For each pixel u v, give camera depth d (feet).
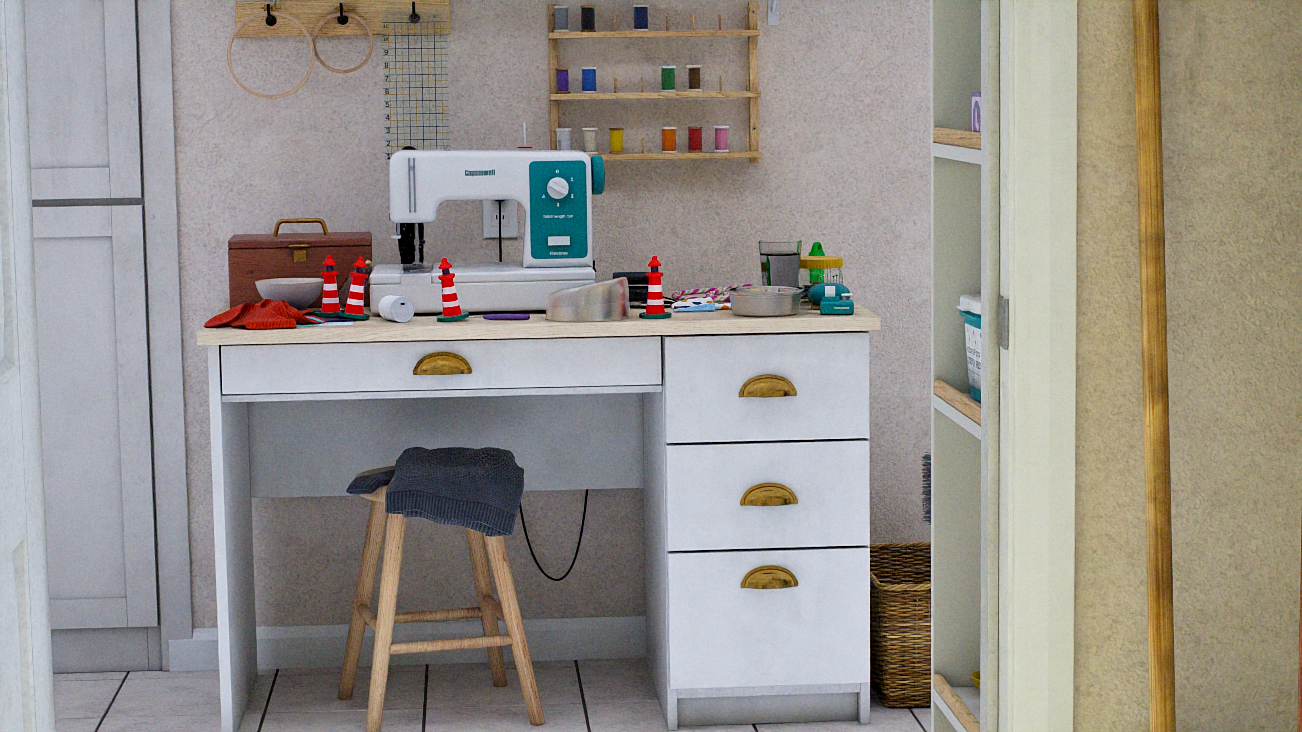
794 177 16.613
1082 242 7.733
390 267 15.524
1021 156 7.660
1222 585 7.894
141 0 16.131
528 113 16.435
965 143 9.168
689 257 16.623
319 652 16.708
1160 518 7.527
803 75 16.538
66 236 16.242
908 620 15.324
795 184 16.618
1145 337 7.546
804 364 14.734
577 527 16.778
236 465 15.423
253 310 14.717
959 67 9.781
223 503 14.610
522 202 15.259
